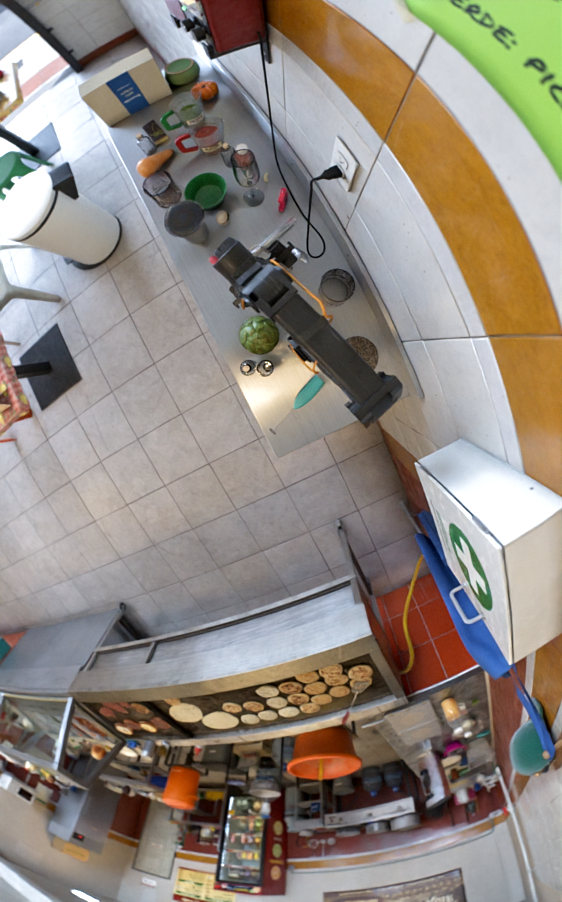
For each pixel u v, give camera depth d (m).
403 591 2.061
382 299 0.733
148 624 2.313
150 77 0.506
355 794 2.908
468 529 0.446
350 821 2.213
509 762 1.026
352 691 1.220
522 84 0.088
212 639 1.530
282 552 2.061
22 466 1.993
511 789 1.024
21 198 0.891
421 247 0.422
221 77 0.590
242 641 1.430
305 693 1.252
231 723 1.354
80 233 1.240
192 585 2.170
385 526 1.988
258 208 0.747
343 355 0.470
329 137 0.434
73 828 1.708
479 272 0.323
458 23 0.072
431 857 1.434
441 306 0.471
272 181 0.723
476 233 0.283
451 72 0.133
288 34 0.239
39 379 1.809
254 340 0.750
